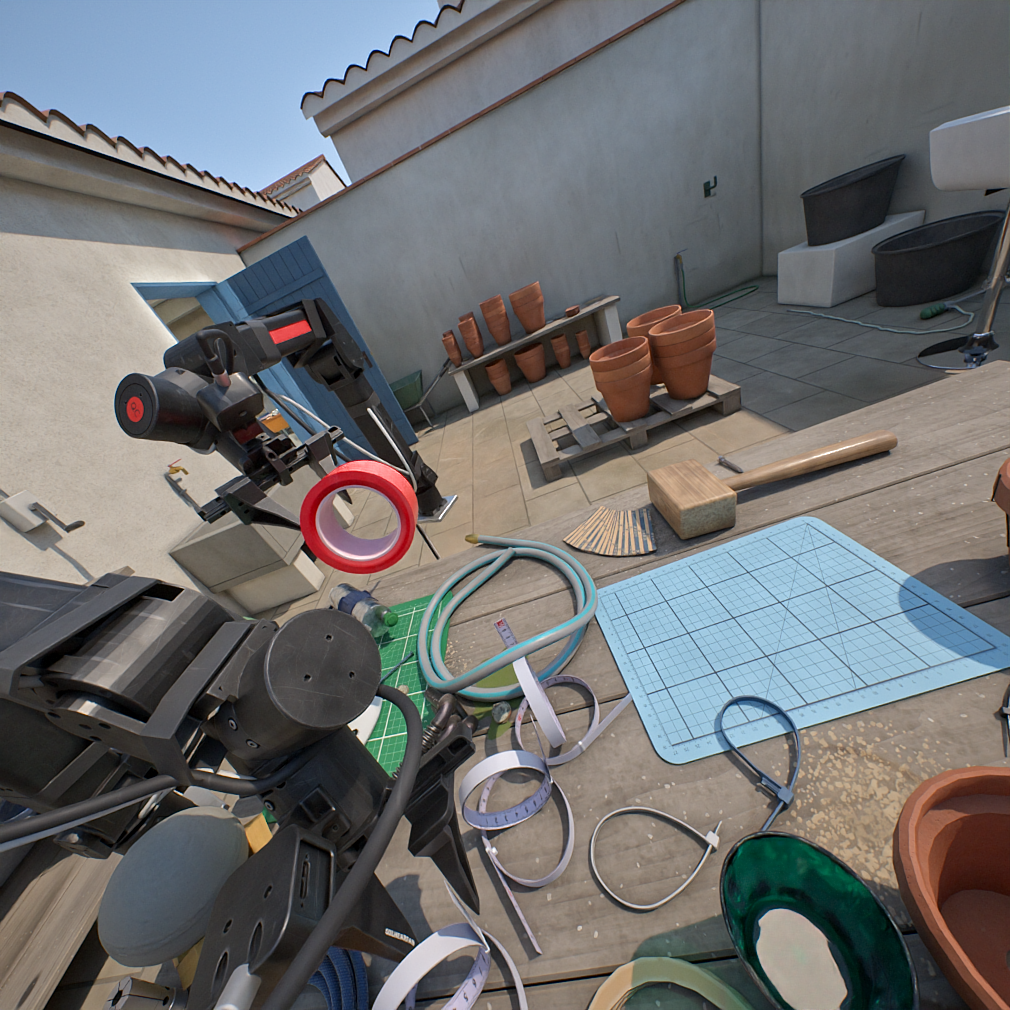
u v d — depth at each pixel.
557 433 2.647
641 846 0.296
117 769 0.382
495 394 4.551
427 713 0.462
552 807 0.339
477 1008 0.263
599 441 2.269
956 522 0.401
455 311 4.238
